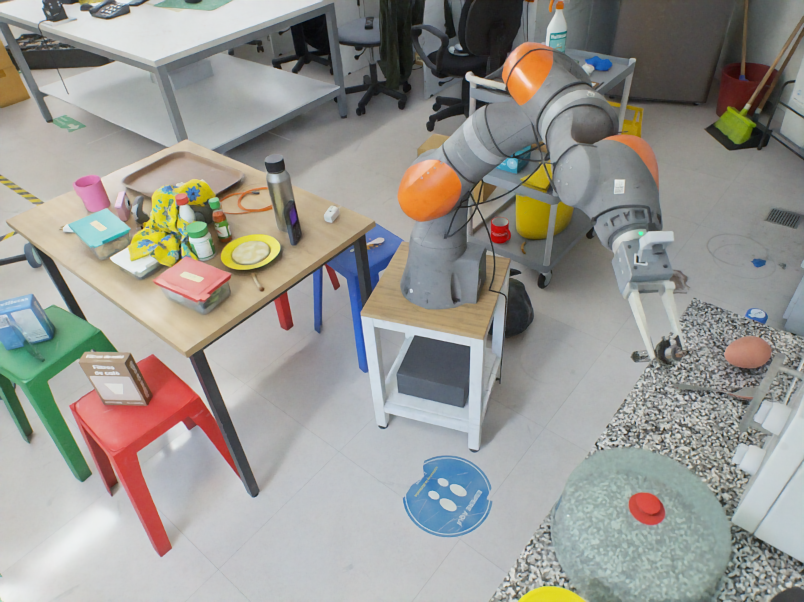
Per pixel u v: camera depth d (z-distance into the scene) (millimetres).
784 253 2778
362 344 2264
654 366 1117
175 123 3149
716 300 2559
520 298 2331
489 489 1933
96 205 1931
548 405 2179
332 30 3758
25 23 3611
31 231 1877
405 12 3752
